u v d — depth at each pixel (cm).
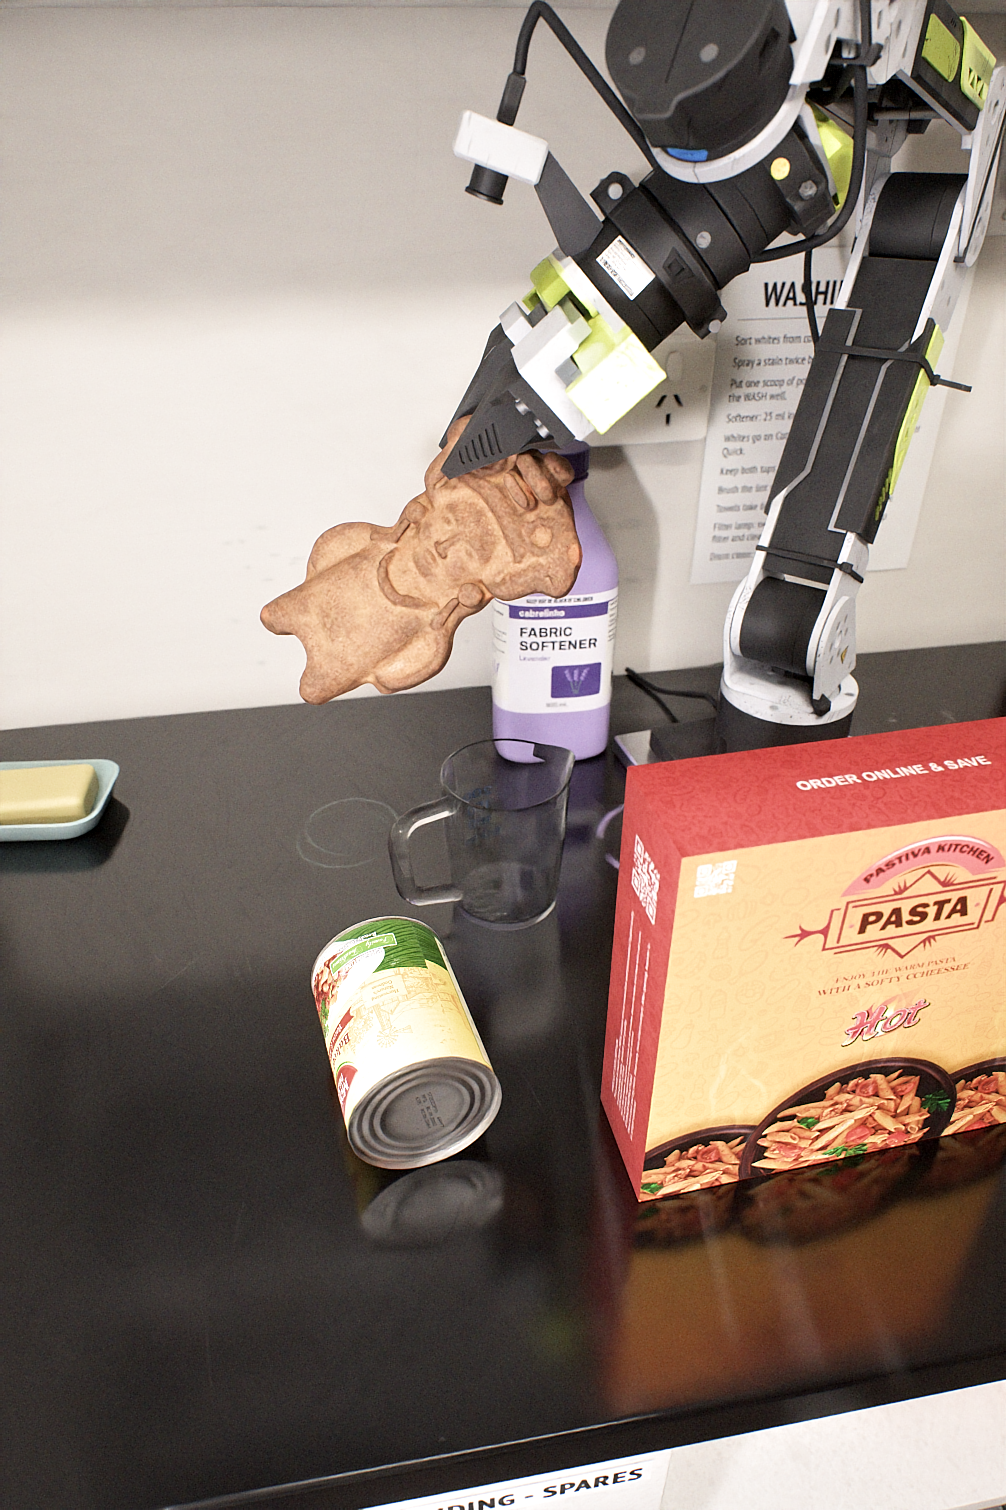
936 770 39.9
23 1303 43.0
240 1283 43.7
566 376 40.1
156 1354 41.2
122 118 62.8
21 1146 49.7
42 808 70.1
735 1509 64.5
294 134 64.9
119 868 68.2
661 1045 40.8
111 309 68.6
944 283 59.2
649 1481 43.4
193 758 79.9
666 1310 42.6
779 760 40.6
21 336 68.6
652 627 89.6
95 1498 36.8
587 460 67.6
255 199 66.5
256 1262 44.5
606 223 41.6
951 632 95.4
